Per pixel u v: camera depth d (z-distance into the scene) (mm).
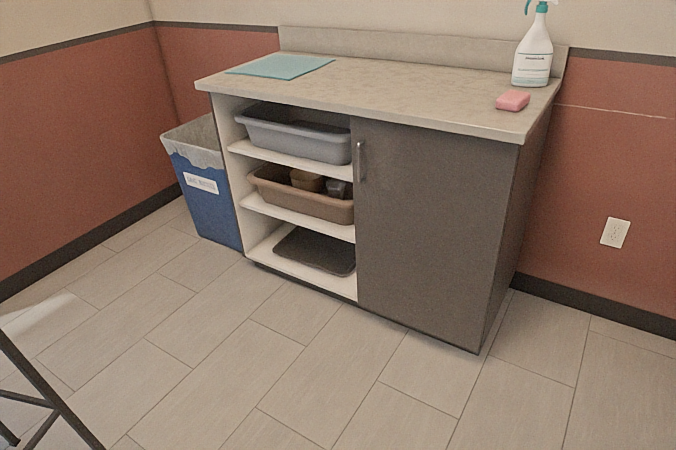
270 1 1814
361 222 1484
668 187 1361
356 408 1458
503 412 1413
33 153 1937
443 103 1215
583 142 1436
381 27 1613
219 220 2144
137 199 2474
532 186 1537
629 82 1278
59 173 2061
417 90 1323
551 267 1737
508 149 1079
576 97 1379
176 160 2059
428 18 1505
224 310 1876
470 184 1187
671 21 1150
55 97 1952
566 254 1673
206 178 2004
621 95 1307
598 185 1479
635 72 1257
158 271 2121
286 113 1881
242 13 1924
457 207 1247
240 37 2000
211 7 2001
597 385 1471
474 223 1243
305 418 1437
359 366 1599
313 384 1546
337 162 1523
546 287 1791
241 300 1923
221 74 1606
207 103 2356
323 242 2057
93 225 2285
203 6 2024
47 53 1872
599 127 1386
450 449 1323
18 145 1875
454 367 1571
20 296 2016
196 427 1428
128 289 2021
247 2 1879
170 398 1525
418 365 1588
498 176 1130
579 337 1648
